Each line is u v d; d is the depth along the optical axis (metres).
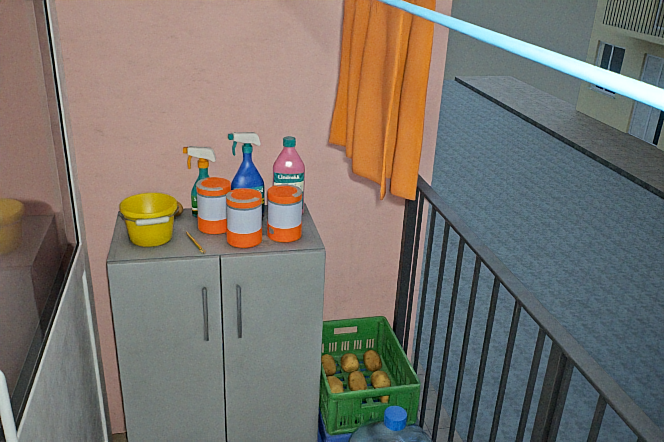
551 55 0.164
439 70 2.013
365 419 2.002
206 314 1.750
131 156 1.925
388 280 2.306
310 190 2.094
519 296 1.414
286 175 1.939
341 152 2.061
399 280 2.260
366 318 2.315
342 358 2.285
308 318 1.878
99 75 1.810
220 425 1.977
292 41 1.881
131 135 1.899
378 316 2.330
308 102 1.969
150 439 1.943
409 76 1.074
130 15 1.761
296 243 1.831
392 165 1.227
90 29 1.755
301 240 1.850
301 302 1.850
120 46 1.789
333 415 1.957
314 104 1.975
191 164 1.974
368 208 2.166
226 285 1.775
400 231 2.230
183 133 1.928
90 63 1.791
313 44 1.898
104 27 1.760
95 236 2.007
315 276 1.823
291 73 1.920
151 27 1.785
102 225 1.996
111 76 1.817
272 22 1.847
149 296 1.740
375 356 2.287
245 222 1.757
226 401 1.943
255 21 1.836
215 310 1.801
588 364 1.196
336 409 1.958
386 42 1.121
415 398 2.002
